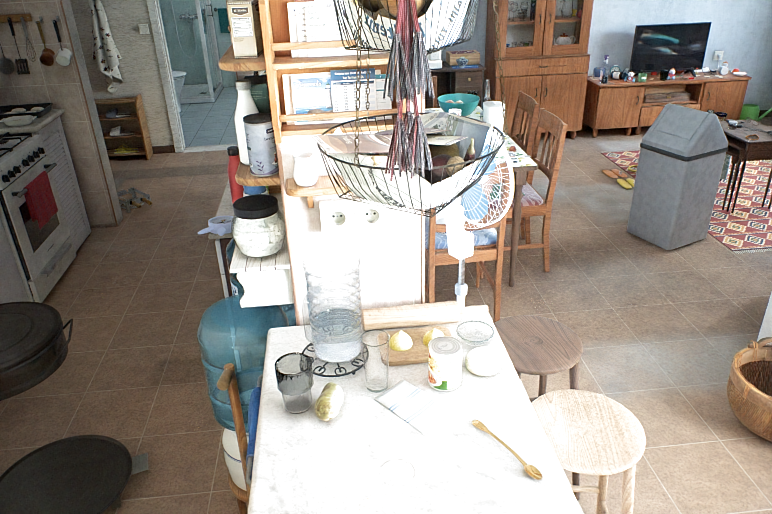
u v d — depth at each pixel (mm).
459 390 1417
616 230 4209
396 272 1647
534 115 3748
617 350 3017
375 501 1147
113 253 4138
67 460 2392
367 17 875
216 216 2561
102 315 3450
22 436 2616
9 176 3216
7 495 2249
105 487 2268
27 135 3588
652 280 3601
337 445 1276
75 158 4275
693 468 2348
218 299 3564
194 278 3795
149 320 3389
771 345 2586
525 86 5715
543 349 2017
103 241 4310
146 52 5639
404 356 1511
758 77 6332
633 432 1670
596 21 5914
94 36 5414
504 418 1331
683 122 3700
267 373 1495
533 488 1162
